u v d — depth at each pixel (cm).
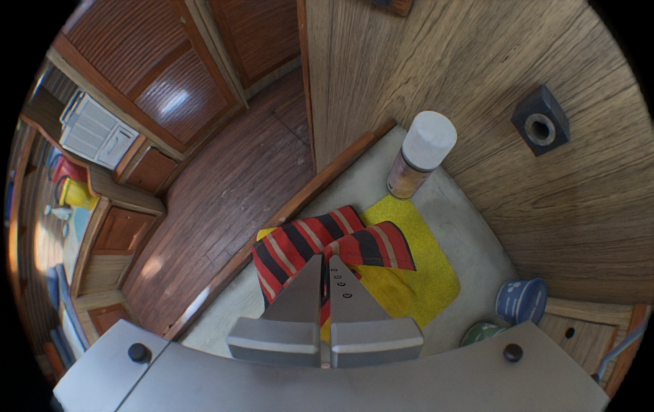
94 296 63.9
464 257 31.0
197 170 116.4
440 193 32.3
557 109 8.5
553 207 16.6
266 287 26.2
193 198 113.7
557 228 17.3
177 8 31.0
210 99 90.5
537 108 9.5
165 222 110.1
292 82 129.9
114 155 61.4
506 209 25.9
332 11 20.9
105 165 58.4
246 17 65.2
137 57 35.0
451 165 31.1
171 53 48.2
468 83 17.3
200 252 109.4
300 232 26.5
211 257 109.5
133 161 72.4
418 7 13.0
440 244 31.1
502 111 16.2
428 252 30.3
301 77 131.2
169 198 112.4
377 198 31.5
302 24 26.3
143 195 92.0
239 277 28.5
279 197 117.3
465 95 19.0
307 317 5.9
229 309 27.6
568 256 16.6
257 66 104.0
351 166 31.9
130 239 86.4
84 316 44.7
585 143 7.9
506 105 15.1
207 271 108.1
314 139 74.9
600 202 8.3
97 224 54.1
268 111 125.2
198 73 70.2
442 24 13.2
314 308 6.5
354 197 31.3
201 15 43.5
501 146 19.8
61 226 43.7
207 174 116.5
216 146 119.5
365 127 43.6
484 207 30.7
